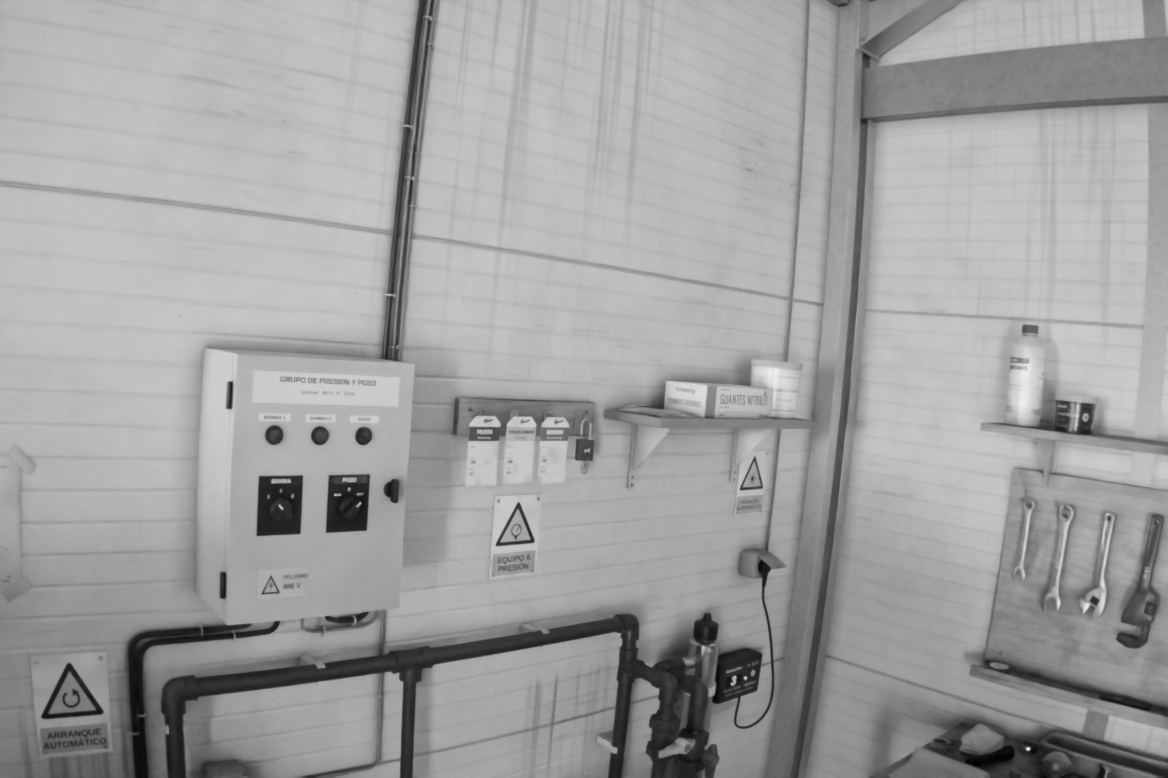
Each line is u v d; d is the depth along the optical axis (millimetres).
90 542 1256
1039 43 2048
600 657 1989
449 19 1591
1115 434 1899
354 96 1486
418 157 1569
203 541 1337
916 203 2345
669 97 1977
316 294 1479
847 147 2373
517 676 1835
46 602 1211
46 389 1197
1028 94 2022
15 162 1132
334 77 1458
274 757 1483
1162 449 1626
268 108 1387
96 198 1221
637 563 2039
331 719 1556
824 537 2431
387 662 1537
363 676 1595
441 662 1614
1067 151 2002
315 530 1332
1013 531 2065
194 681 1304
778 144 2246
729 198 2136
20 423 1175
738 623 2309
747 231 2190
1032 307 2079
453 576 1710
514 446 1722
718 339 2150
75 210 1202
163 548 1336
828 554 2520
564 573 1897
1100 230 1938
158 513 1328
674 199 2013
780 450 2356
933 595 2256
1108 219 1921
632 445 1986
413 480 1636
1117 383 1900
